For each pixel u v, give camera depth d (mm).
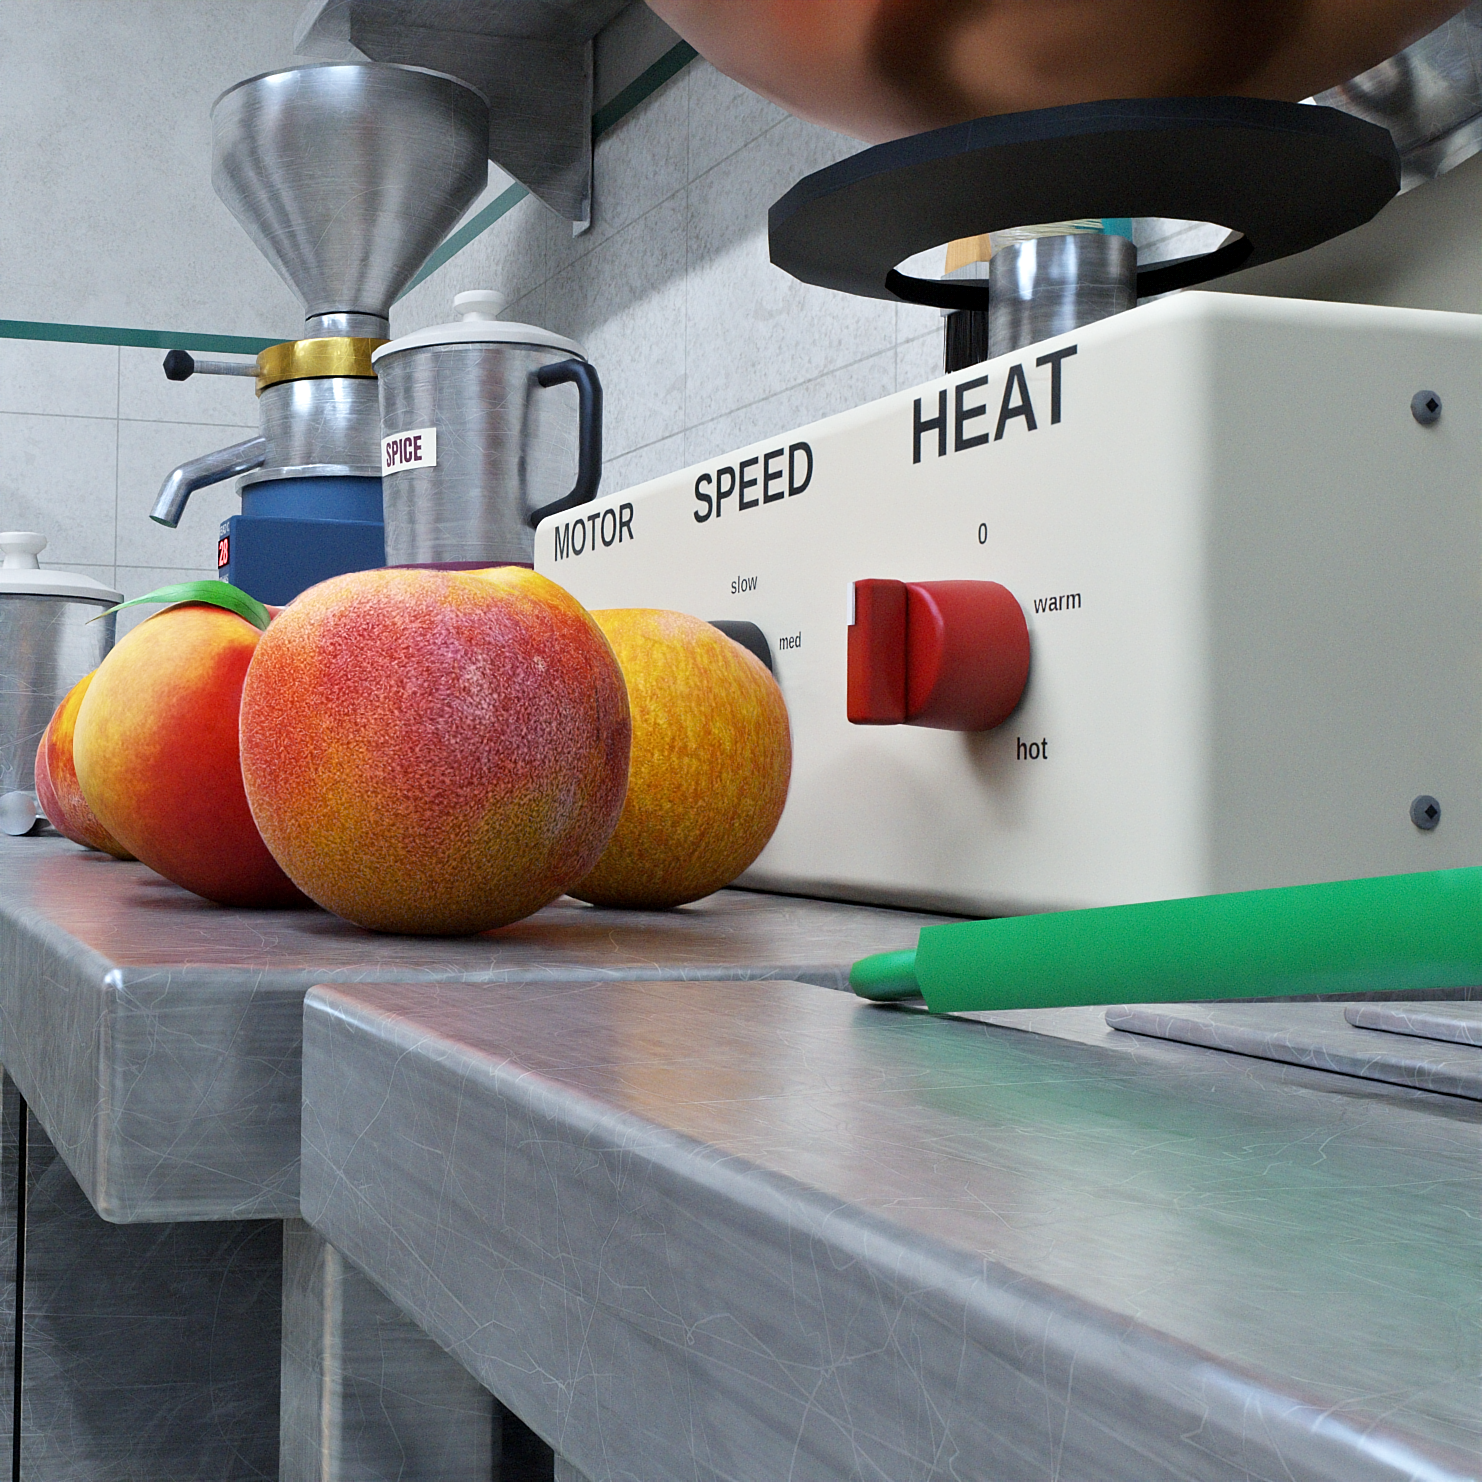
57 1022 331
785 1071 189
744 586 528
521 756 327
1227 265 590
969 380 427
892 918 426
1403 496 369
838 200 521
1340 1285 109
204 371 1669
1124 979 208
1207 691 359
